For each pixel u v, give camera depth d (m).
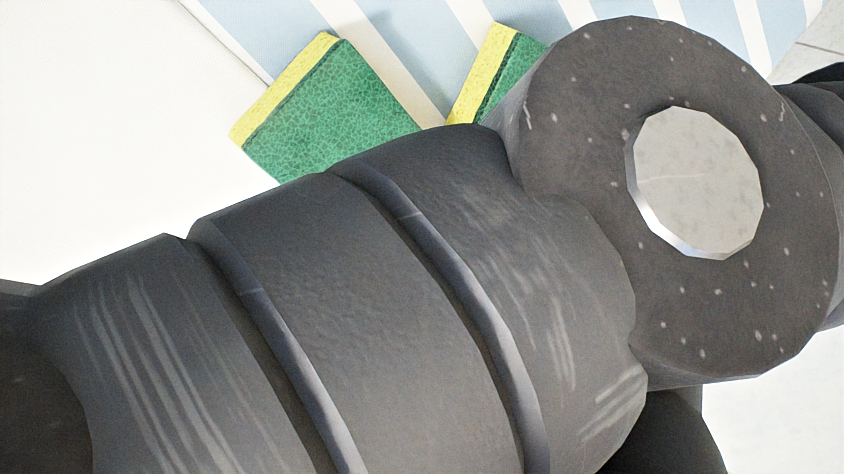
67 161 0.237
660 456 0.051
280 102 0.240
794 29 0.387
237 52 0.247
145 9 0.225
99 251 0.258
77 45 0.221
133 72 0.233
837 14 0.521
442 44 0.285
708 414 0.402
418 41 0.279
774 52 0.389
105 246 0.258
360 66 0.247
